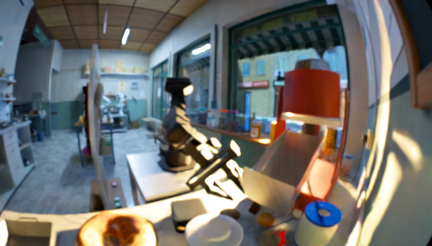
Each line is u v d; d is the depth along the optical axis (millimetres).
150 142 4316
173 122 359
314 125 494
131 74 6007
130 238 269
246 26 2453
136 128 6236
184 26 3639
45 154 2332
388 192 107
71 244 209
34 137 2857
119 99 5576
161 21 3641
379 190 160
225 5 2341
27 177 1284
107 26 3414
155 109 6742
